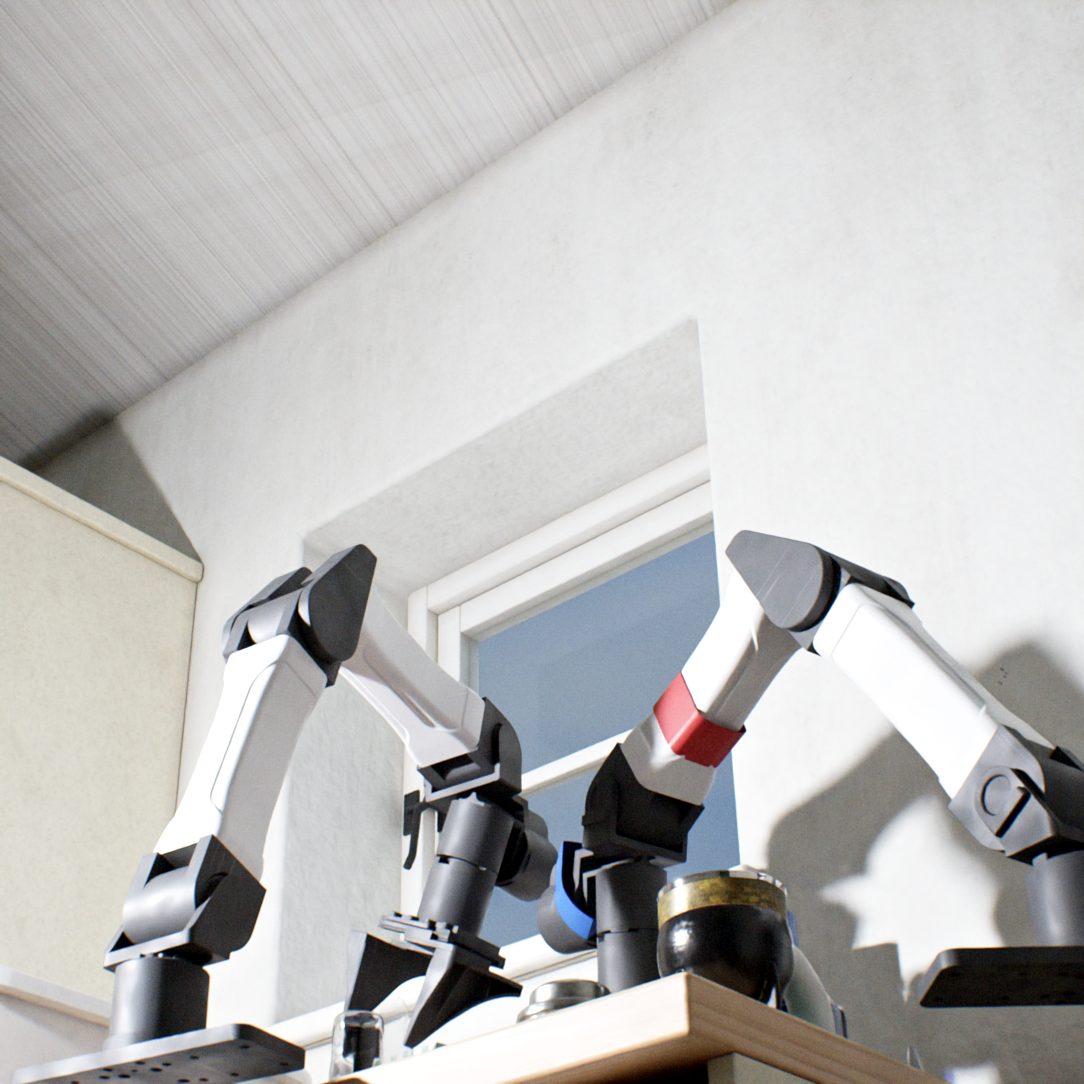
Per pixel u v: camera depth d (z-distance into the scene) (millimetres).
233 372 2839
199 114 2488
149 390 2994
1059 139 1870
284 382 2722
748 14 2315
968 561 1735
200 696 2536
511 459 2399
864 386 1919
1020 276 1833
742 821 1795
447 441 2382
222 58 2406
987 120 1952
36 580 2417
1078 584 1640
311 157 2562
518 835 1563
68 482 3074
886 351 1917
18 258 2721
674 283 2199
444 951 1444
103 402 3018
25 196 2611
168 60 2406
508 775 1547
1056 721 1599
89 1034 1740
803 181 2114
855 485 1872
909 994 1588
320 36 2379
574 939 1436
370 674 1476
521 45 2399
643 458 2402
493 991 1494
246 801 1258
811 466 1924
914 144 2014
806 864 1721
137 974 1137
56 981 2206
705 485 2374
